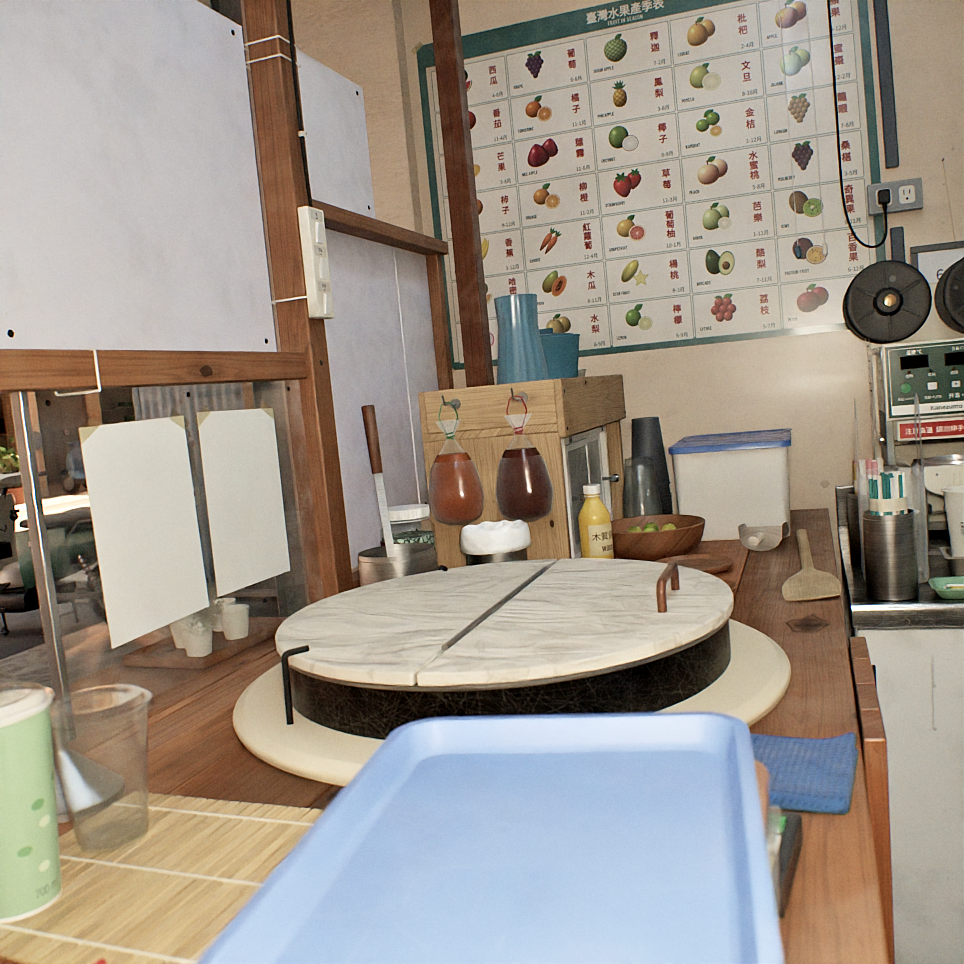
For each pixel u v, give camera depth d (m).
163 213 1.322
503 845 0.453
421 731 0.585
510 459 1.763
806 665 1.122
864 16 2.167
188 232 1.375
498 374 2.077
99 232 1.197
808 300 2.287
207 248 1.418
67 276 1.140
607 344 2.462
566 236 2.463
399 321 2.076
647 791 0.497
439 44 2.359
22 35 1.087
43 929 0.674
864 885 0.638
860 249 2.234
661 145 2.356
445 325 2.251
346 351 1.829
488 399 1.842
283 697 1.125
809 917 0.608
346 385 1.821
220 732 1.086
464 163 2.376
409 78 2.551
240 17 2.744
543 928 0.379
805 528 2.042
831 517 2.331
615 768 0.531
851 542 1.845
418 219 2.560
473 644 1.002
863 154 2.206
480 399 1.847
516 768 0.545
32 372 1.016
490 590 1.265
